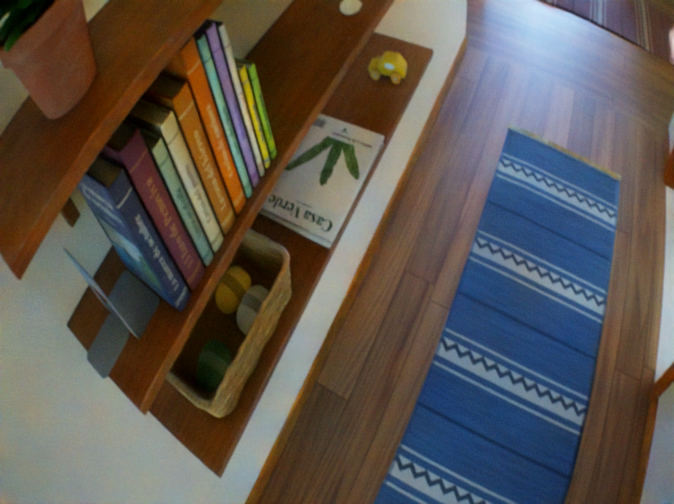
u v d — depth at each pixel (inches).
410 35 67.13
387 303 72.85
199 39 19.68
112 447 30.83
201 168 22.51
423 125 86.13
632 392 58.43
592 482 53.47
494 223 77.19
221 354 33.47
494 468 57.60
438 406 63.41
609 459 54.43
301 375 63.57
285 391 59.90
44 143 15.53
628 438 55.13
